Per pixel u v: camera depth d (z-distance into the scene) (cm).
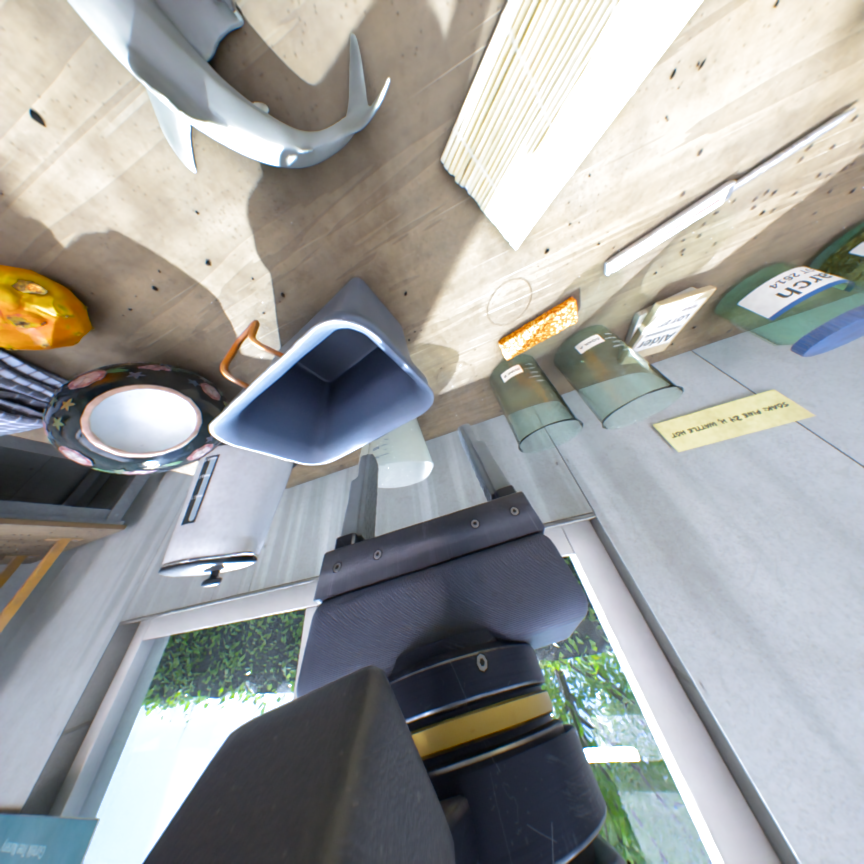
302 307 25.3
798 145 20.6
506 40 13.7
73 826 40.3
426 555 9.4
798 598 26.3
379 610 8.1
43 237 17.6
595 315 33.7
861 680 22.6
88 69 12.7
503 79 14.9
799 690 23.4
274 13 12.4
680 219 23.9
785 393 36.8
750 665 25.2
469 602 7.7
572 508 39.1
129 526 89.2
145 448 21.6
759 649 25.5
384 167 17.7
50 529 72.0
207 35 12.1
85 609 72.0
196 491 34.4
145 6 10.4
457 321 30.3
